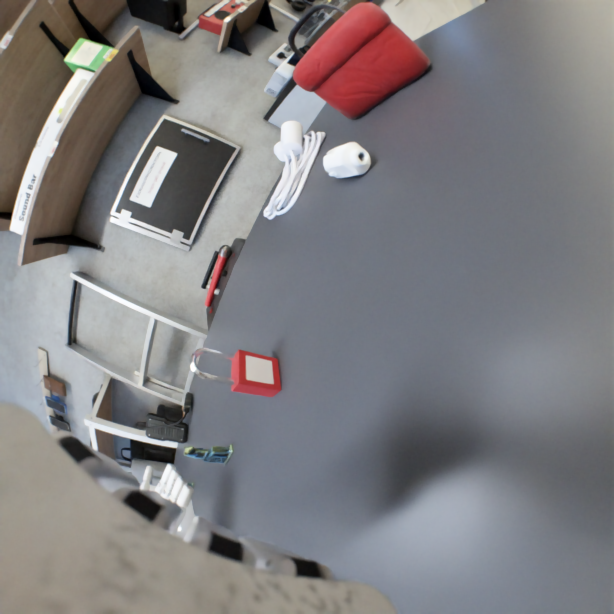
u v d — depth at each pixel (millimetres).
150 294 896
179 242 877
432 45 157
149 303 905
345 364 154
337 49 151
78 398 799
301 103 648
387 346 130
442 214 121
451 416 85
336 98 232
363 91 211
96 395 750
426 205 133
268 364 222
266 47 638
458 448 76
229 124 782
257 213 1004
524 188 74
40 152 254
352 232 195
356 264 177
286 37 636
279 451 181
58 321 667
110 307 812
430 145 139
